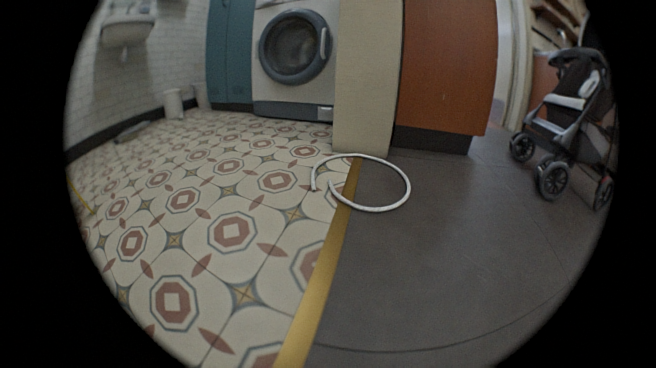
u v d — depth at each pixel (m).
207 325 0.074
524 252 0.160
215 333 0.068
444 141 0.646
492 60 0.474
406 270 0.211
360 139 0.593
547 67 0.640
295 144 0.675
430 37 0.519
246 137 0.711
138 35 0.401
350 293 0.178
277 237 0.268
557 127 0.295
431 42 0.525
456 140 0.631
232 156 0.536
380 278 0.202
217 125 0.855
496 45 0.445
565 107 0.266
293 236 0.276
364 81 0.522
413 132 0.665
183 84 1.164
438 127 0.633
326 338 0.107
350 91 0.543
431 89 0.590
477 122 0.581
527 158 0.530
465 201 0.364
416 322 0.120
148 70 0.728
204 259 0.179
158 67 0.827
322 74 0.850
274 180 0.438
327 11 0.723
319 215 0.336
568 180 0.197
